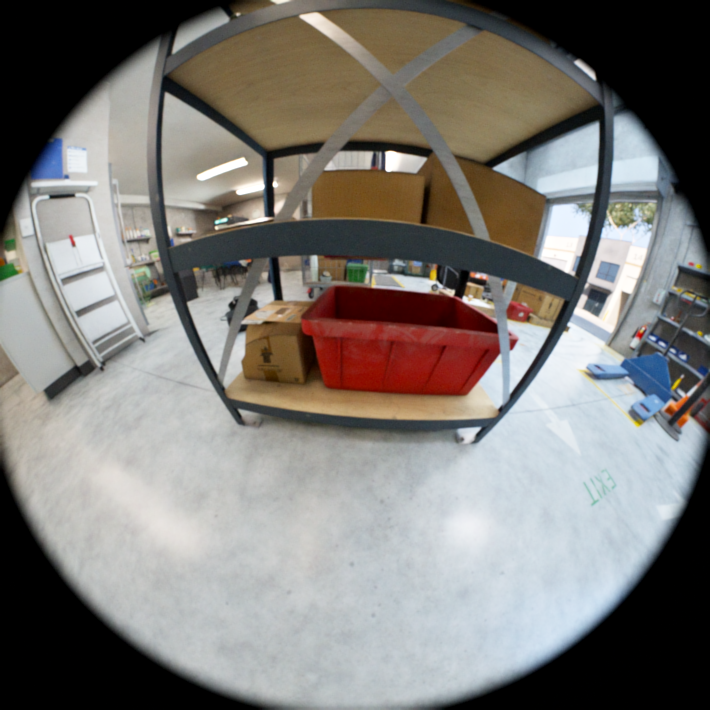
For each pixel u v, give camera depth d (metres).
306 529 0.282
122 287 0.758
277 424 0.535
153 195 0.140
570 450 0.351
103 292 0.554
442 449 0.468
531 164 2.120
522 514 0.246
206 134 0.918
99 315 0.543
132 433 0.359
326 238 0.201
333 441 0.499
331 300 0.597
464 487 0.355
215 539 0.214
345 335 0.342
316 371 0.556
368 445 0.491
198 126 0.737
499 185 0.199
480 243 0.181
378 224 0.187
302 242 0.205
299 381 0.490
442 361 0.387
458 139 0.282
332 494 0.361
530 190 0.184
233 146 1.350
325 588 0.174
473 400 0.451
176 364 0.755
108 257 0.568
